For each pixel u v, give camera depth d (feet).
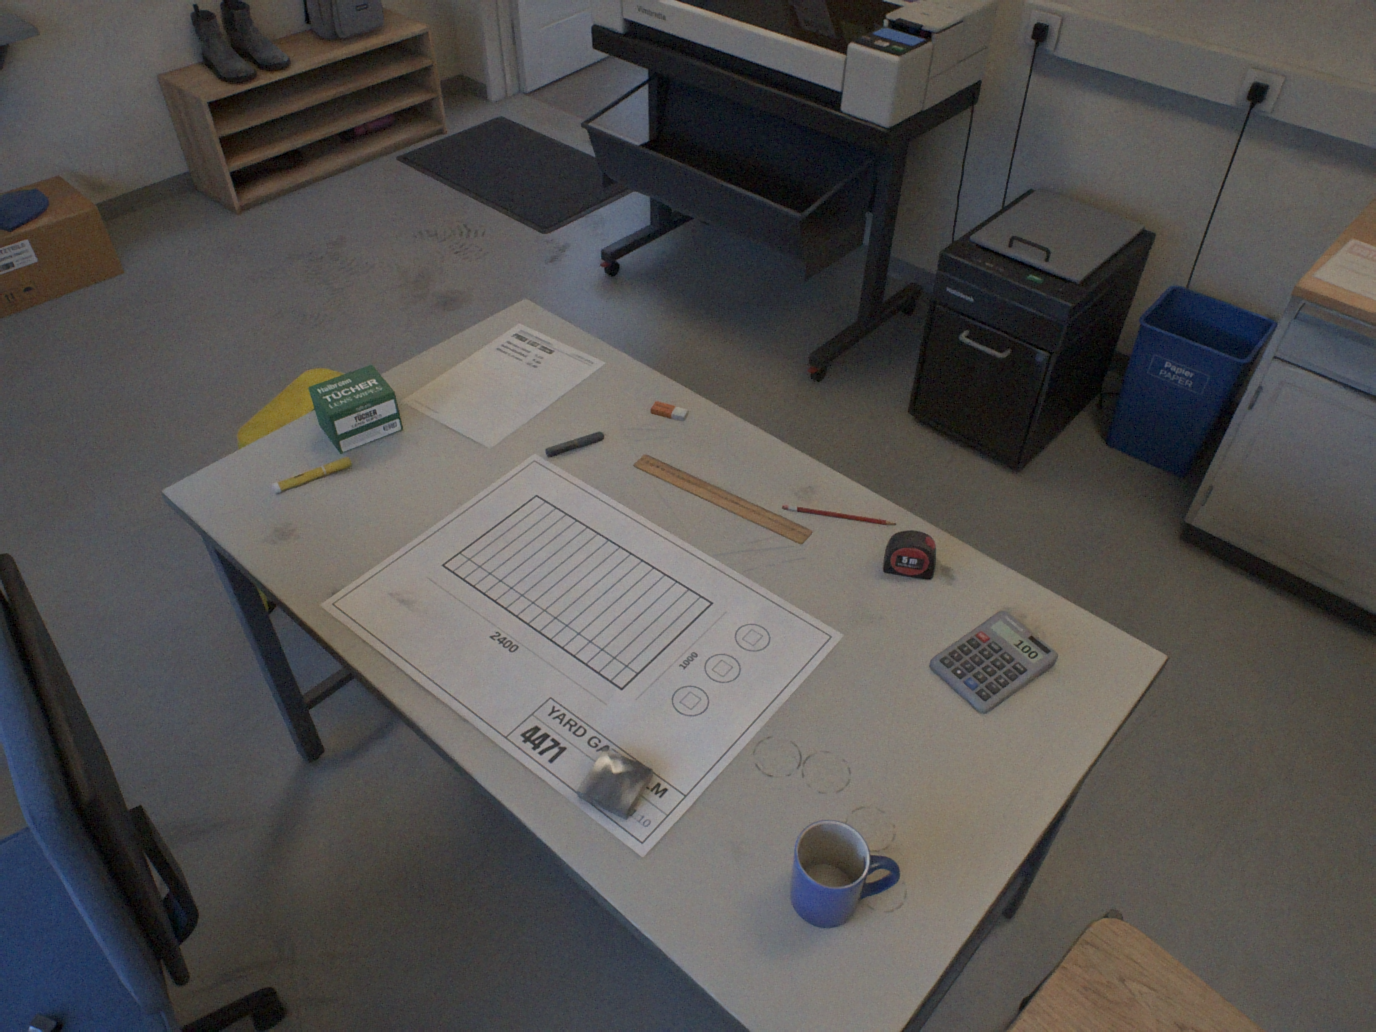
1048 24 8.721
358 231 12.004
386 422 5.540
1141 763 7.003
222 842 6.501
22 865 4.767
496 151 13.496
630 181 10.036
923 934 3.670
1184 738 7.151
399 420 5.583
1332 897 6.337
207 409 9.607
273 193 12.510
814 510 5.191
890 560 4.849
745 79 8.957
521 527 5.106
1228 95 8.103
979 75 8.947
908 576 4.899
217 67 11.612
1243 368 8.223
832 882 3.781
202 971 5.928
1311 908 6.285
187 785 6.787
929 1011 5.300
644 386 5.949
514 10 14.117
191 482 5.314
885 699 4.397
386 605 4.728
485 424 5.675
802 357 10.326
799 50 8.410
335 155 13.067
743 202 9.026
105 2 11.025
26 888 4.677
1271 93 7.870
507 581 4.849
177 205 12.391
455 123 14.147
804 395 9.880
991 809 4.029
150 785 6.783
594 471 5.416
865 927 3.686
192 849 6.464
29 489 8.798
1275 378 7.167
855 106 8.326
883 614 4.737
